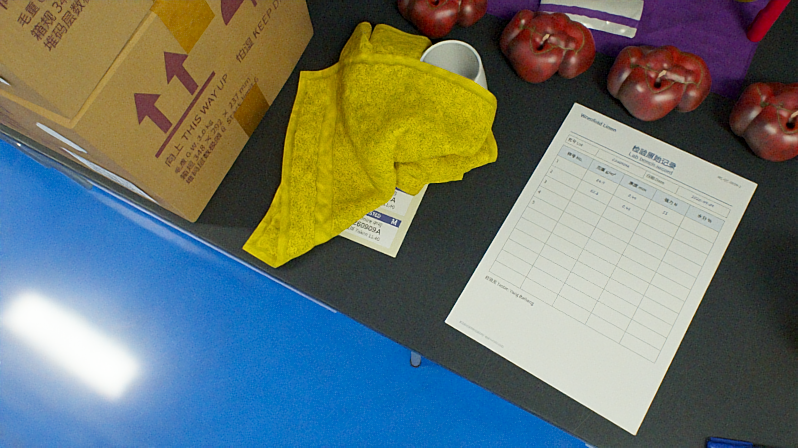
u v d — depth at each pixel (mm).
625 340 604
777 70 682
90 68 479
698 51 701
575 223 650
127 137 546
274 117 742
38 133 644
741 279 610
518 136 693
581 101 698
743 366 583
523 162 682
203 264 1609
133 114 541
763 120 613
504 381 605
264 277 1576
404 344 630
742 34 701
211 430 1460
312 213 671
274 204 691
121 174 604
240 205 707
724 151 657
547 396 595
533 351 611
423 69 640
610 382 592
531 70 681
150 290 1602
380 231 673
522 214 661
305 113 722
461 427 1393
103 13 470
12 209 1739
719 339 594
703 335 597
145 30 512
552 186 667
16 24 409
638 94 646
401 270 657
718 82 685
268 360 1501
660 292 615
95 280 1632
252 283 1574
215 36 595
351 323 1507
